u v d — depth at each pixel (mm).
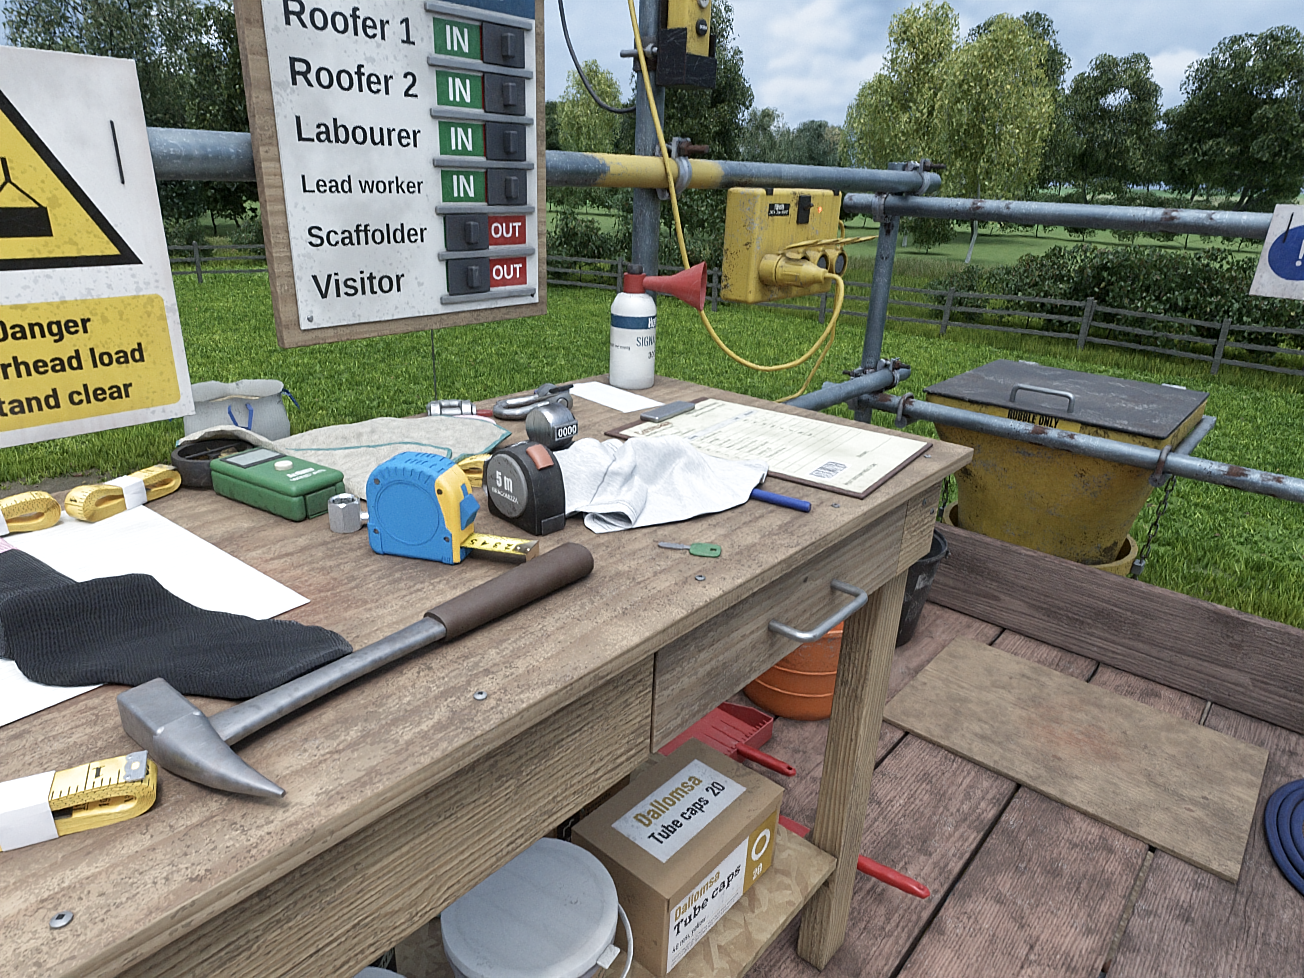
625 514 724
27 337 753
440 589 601
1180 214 1678
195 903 346
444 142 1000
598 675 521
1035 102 42077
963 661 1990
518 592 564
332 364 15427
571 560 605
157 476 734
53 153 731
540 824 543
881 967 1222
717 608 612
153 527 680
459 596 547
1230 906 1349
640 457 781
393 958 881
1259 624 1783
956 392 2184
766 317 22347
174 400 863
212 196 46511
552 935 806
